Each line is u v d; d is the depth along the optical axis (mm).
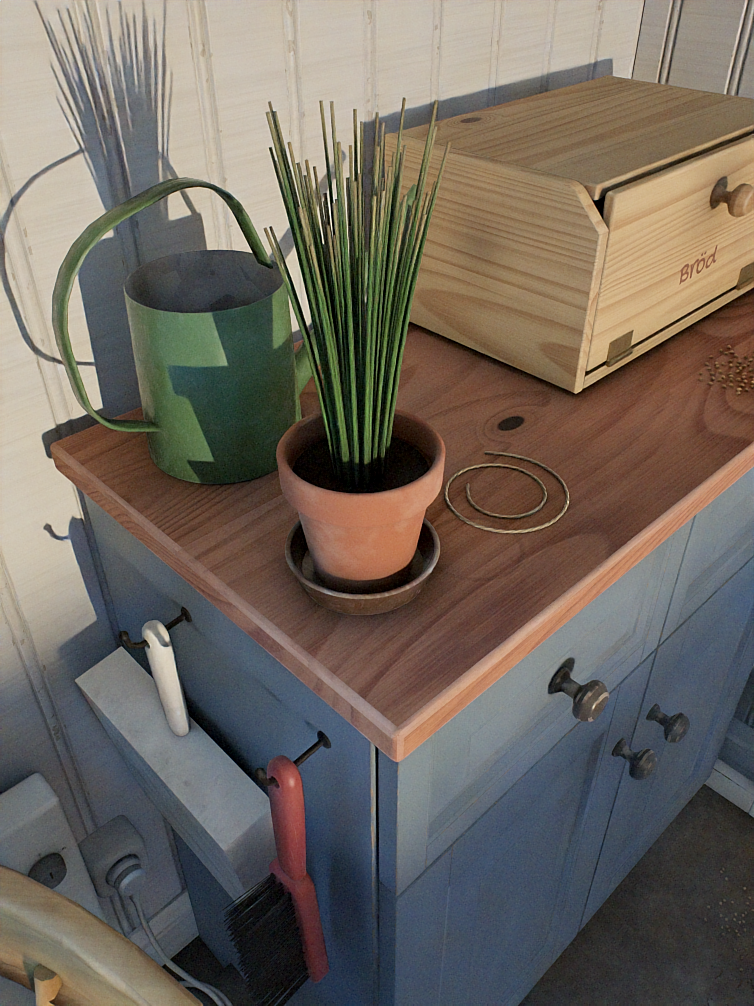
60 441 685
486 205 711
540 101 856
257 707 641
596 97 867
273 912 612
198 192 701
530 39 896
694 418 706
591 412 715
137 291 623
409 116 825
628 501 617
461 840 651
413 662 495
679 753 1086
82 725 878
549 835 824
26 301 642
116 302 693
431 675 487
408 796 543
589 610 644
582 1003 1130
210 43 652
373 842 590
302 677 511
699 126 772
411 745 469
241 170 719
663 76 1025
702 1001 1132
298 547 557
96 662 853
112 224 526
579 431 692
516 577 553
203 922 1138
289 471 480
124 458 665
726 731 1246
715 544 787
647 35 1019
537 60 918
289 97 725
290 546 545
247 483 638
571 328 700
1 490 694
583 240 657
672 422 702
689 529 707
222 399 595
